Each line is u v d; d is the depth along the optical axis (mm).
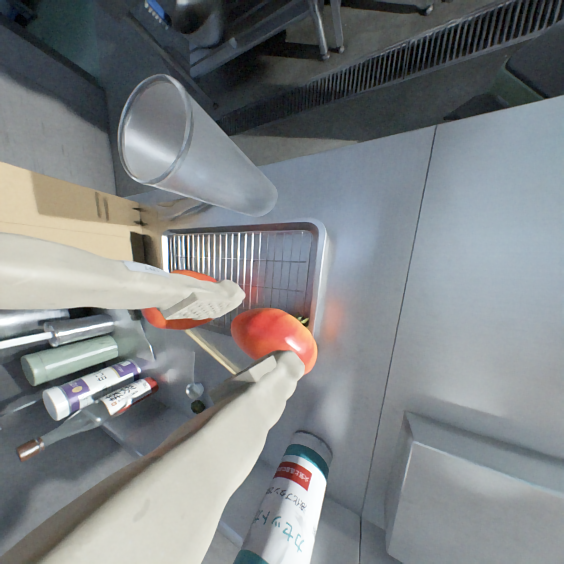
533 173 154
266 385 58
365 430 251
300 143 995
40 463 345
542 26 614
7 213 253
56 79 1416
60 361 444
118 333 527
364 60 824
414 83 763
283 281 270
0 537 253
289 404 300
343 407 260
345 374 252
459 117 616
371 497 262
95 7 1553
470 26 687
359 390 246
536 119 150
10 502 289
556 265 156
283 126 1021
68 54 1832
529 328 169
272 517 193
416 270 199
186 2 870
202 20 920
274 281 277
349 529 260
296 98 971
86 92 1561
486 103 585
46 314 499
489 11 651
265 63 1013
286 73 973
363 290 226
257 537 180
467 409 198
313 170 230
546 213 155
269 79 1016
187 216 338
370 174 205
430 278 195
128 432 393
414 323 208
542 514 148
